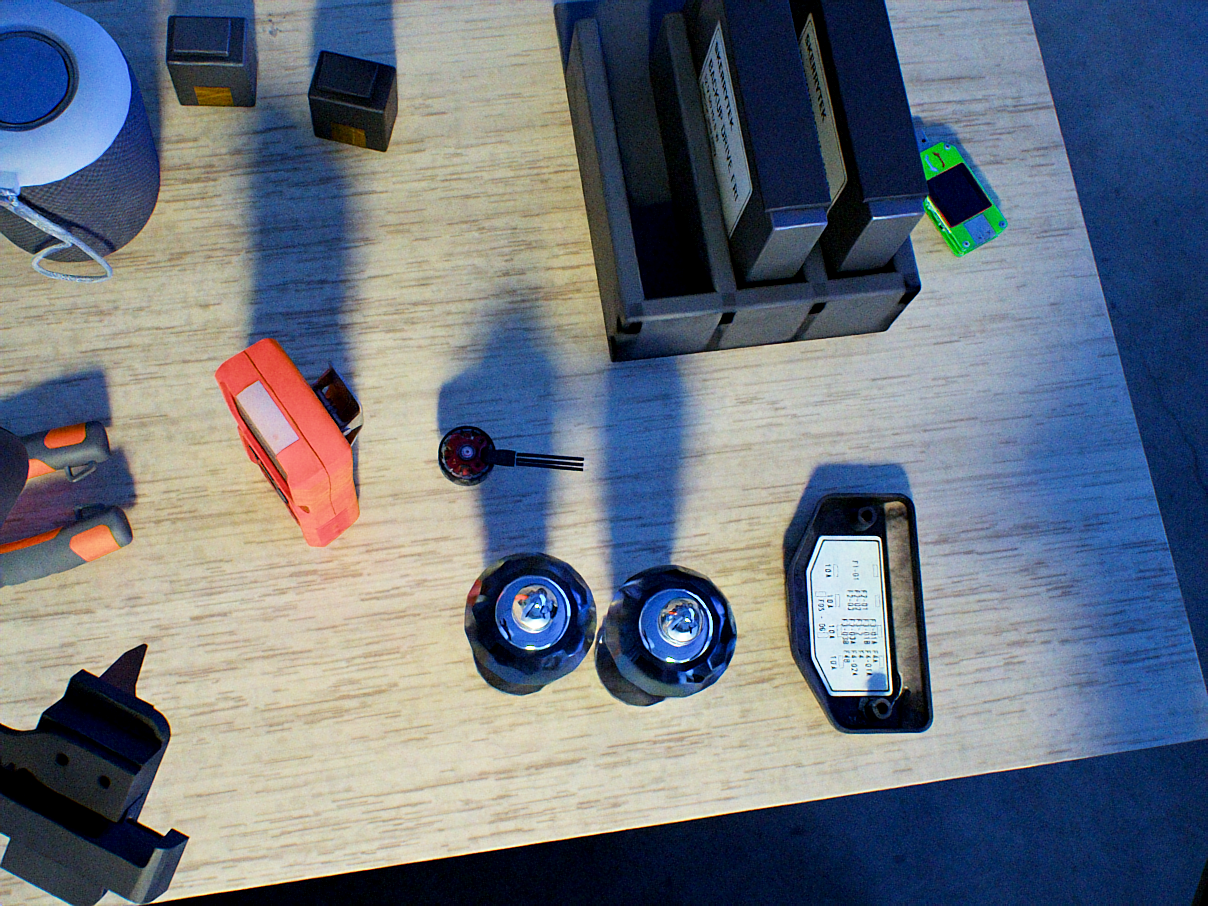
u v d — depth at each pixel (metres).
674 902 1.589
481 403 0.730
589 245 0.759
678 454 0.732
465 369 0.734
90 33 0.633
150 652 0.682
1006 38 0.816
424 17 0.787
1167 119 1.917
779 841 1.617
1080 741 0.711
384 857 0.667
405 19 0.786
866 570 0.722
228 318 0.731
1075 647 0.723
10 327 0.719
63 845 0.355
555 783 0.683
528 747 0.686
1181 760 1.683
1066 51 1.932
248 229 0.744
